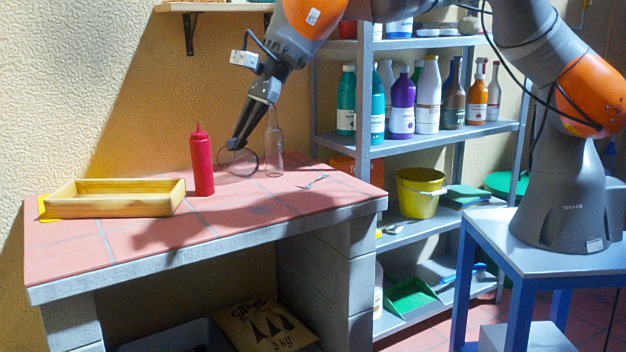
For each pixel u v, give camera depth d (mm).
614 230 1176
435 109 1643
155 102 1408
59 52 1243
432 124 1658
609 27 2473
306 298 1621
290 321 1571
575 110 1023
